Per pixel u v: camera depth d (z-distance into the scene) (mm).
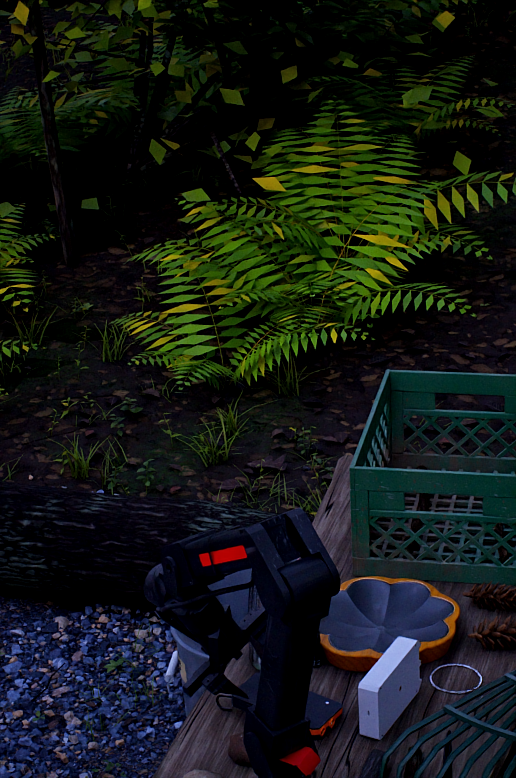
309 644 2255
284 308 5544
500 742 2529
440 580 2942
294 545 2246
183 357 5347
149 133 6615
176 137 6555
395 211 5707
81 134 7026
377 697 2513
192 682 2485
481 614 2843
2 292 5579
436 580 2943
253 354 5239
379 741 2544
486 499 2865
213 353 5434
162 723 3775
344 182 6215
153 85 7277
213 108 7071
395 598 2858
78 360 5446
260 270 5657
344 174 6236
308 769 2361
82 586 4122
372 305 5428
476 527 3082
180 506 4105
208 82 6848
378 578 2888
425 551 2929
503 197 5776
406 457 3302
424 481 2874
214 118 6583
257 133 6935
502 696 2150
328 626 2792
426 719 2119
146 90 6741
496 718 2114
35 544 4123
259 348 5234
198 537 2392
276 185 6146
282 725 2320
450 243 5657
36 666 3994
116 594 4112
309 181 6175
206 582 2430
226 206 6002
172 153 6420
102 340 5582
